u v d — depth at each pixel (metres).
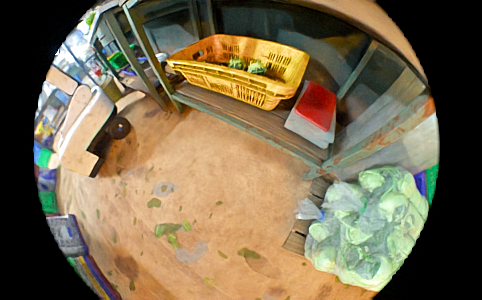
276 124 0.466
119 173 0.595
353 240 0.184
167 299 0.273
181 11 0.509
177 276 0.357
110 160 0.637
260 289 0.331
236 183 0.567
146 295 0.260
